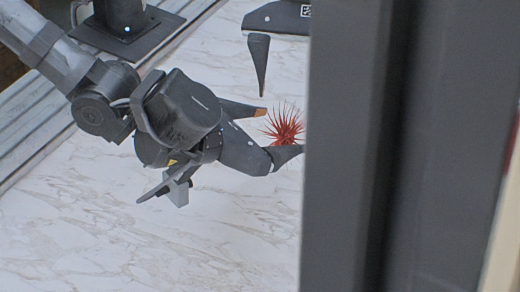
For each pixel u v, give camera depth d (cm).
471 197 18.3
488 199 18.1
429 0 17.4
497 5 15.7
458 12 16.1
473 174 17.9
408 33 18.1
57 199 145.9
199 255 138.5
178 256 138.3
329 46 18.0
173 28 168.2
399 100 19.1
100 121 114.8
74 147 153.9
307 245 21.6
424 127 19.2
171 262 137.5
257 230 142.0
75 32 167.2
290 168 151.1
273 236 141.2
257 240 140.6
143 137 118.2
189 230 141.8
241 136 123.4
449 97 17.2
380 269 22.2
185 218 143.5
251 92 163.7
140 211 144.3
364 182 19.6
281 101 162.2
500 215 18.2
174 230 141.8
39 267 136.6
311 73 18.6
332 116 19.0
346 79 18.3
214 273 136.2
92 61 114.6
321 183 20.2
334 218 20.6
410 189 20.3
